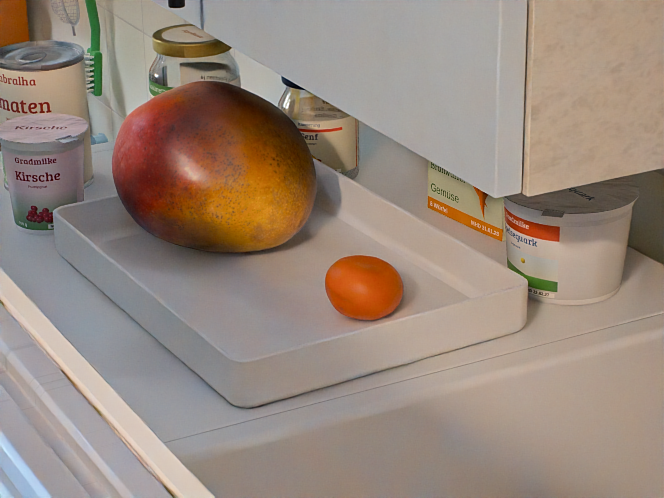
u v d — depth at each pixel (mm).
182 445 967
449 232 1262
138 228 1264
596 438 1104
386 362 1045
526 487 1089
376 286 1090
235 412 1003
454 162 935
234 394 1001
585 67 899
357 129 1354
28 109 1316
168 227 1182
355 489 1022
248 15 1149
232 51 1986
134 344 1092
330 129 1331
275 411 1005
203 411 1005
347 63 1029
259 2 1129
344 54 1030
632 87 919
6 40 2625
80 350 1085
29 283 1185
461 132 921
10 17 2617
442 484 1054
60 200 1257
